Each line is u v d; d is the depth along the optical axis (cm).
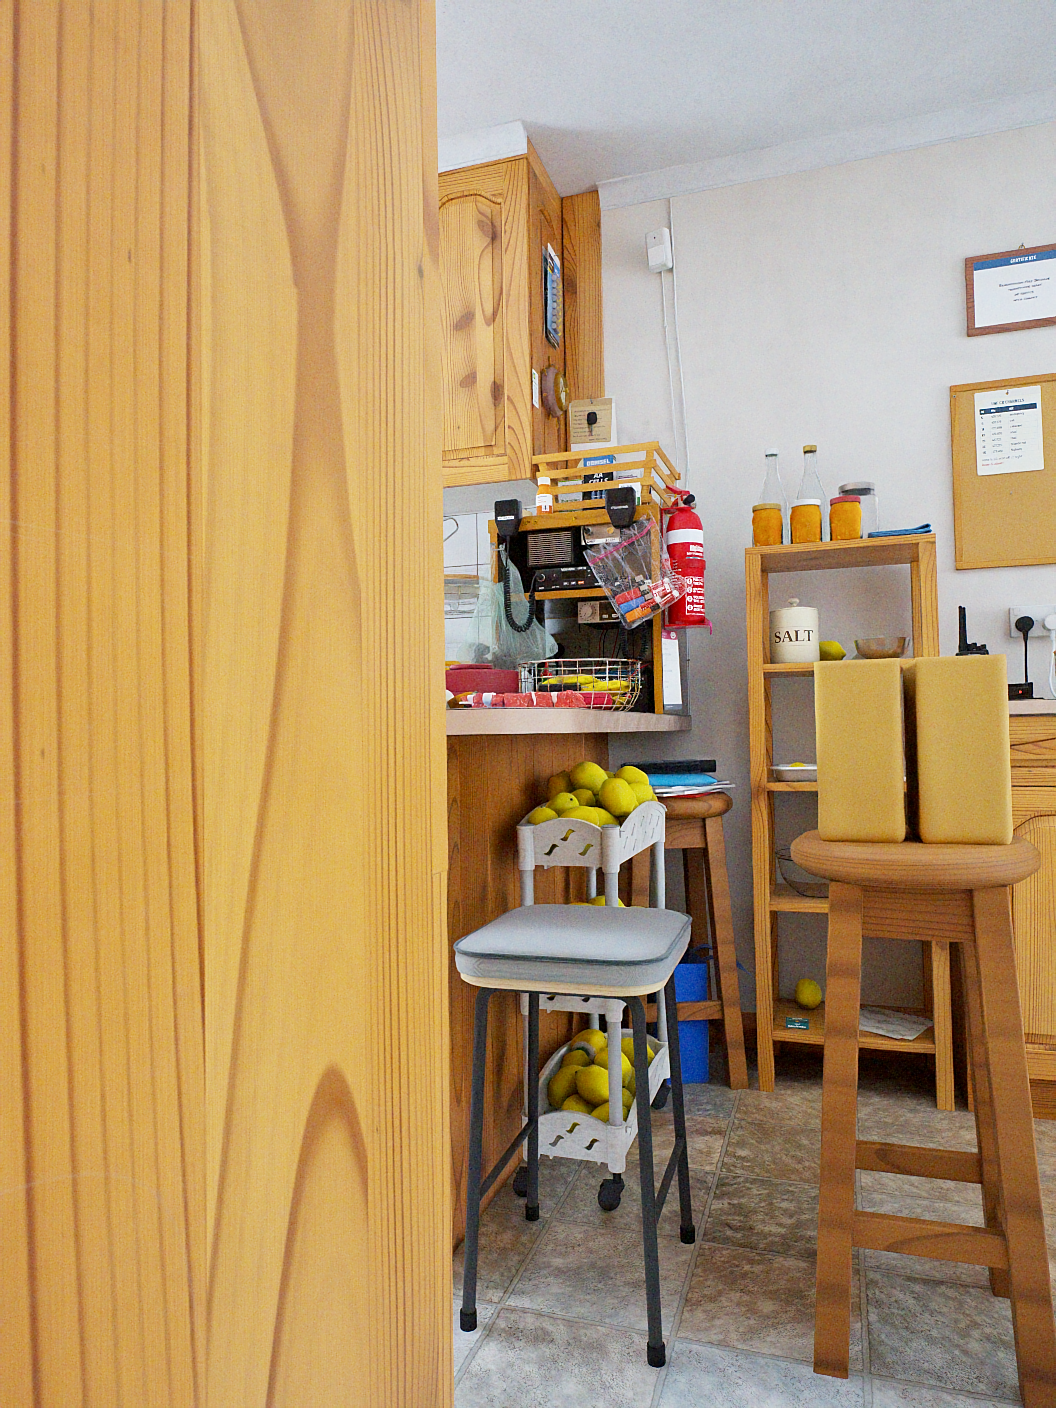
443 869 39.1
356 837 31.9
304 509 29.3
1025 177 233.2
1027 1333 115.0
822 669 129.4
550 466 256.7
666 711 221.8
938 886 118.8
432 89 40.2
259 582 26.9
